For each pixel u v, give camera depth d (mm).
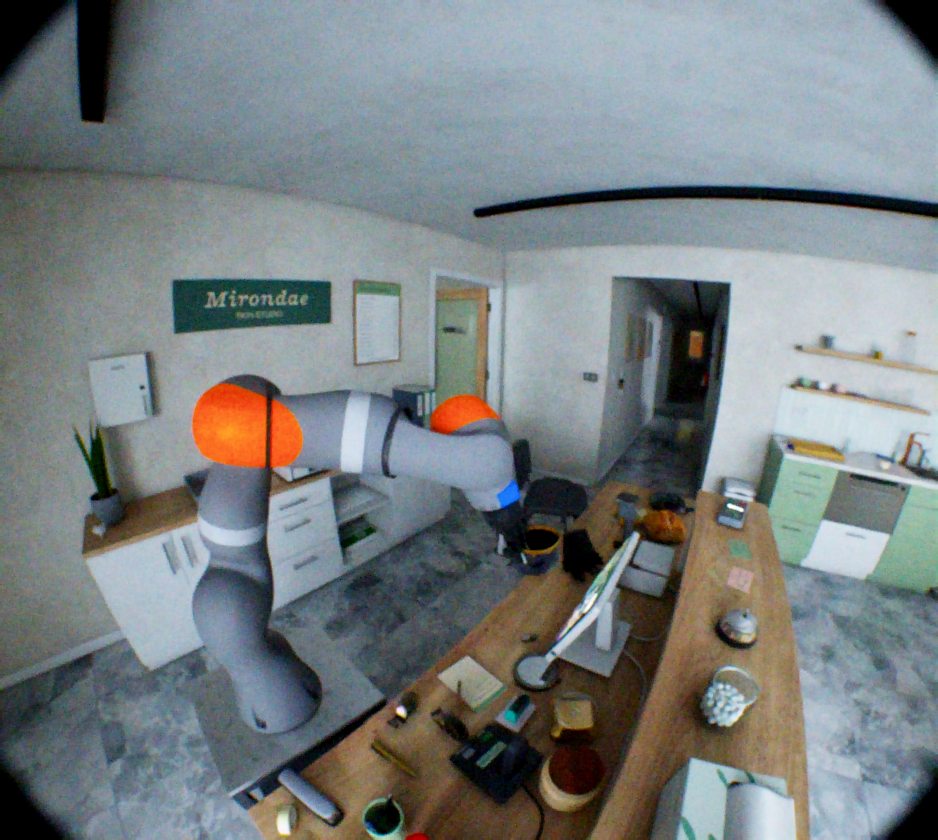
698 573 669
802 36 375
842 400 1981
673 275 2677
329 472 1882
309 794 399
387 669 1461
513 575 2240
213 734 529
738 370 2512
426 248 2723
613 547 1340
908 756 536
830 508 1766
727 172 1174
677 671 433
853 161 736
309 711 647
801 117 651
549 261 3349
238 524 502
